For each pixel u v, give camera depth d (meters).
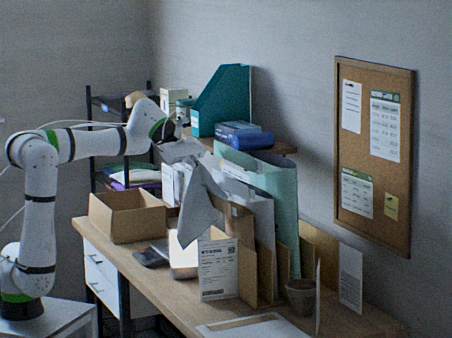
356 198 3.296
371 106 3.145
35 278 3.180
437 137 2.850
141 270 3.661
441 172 2.851
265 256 3.273
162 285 3.496
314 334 3.034
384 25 3.044
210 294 3.335
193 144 3.434
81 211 5.142
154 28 5.007
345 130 3.315
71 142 3.356
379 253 3.218
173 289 3.453
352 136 3.277
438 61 2.806
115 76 5.075
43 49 4.890
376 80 3.102
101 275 4.141
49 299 3.562
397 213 3.072
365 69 3.156
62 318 3.378
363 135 3.211
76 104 5.017
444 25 2.762
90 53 4.995
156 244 3.843
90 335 3.501
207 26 4.357
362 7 3.150
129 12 5.039
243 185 3.215
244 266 3.293
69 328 3.354
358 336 3.012
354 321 3.131
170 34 4.801
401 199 3.044
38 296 3.212
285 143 3.758
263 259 3.291
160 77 5.003
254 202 3.308
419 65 2.895
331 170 3.456
